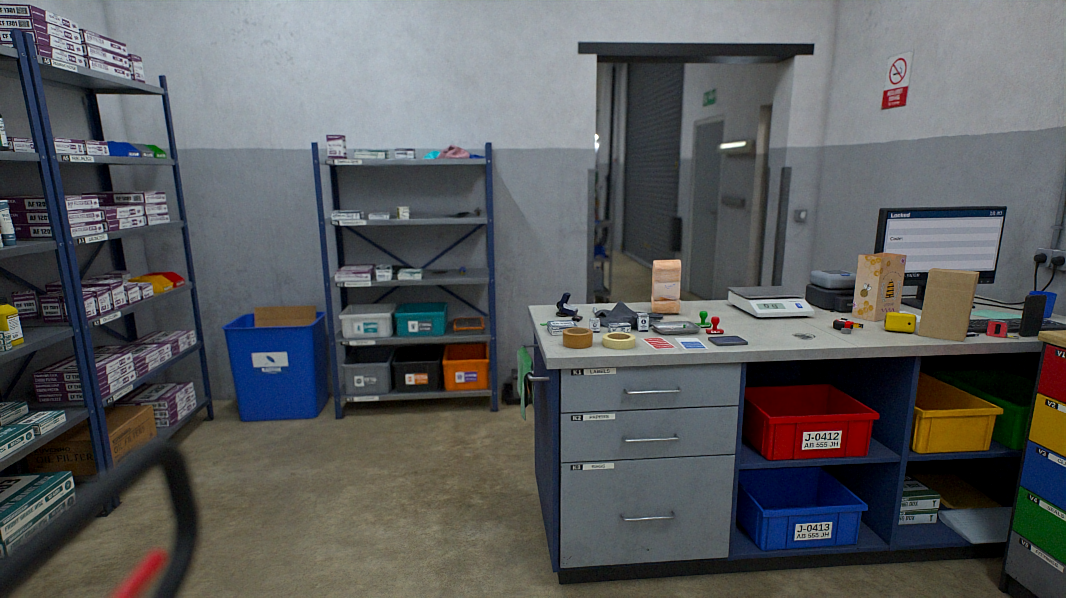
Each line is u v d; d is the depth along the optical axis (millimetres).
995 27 2646
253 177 3658
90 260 3159
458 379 3663
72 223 2488
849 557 2250
